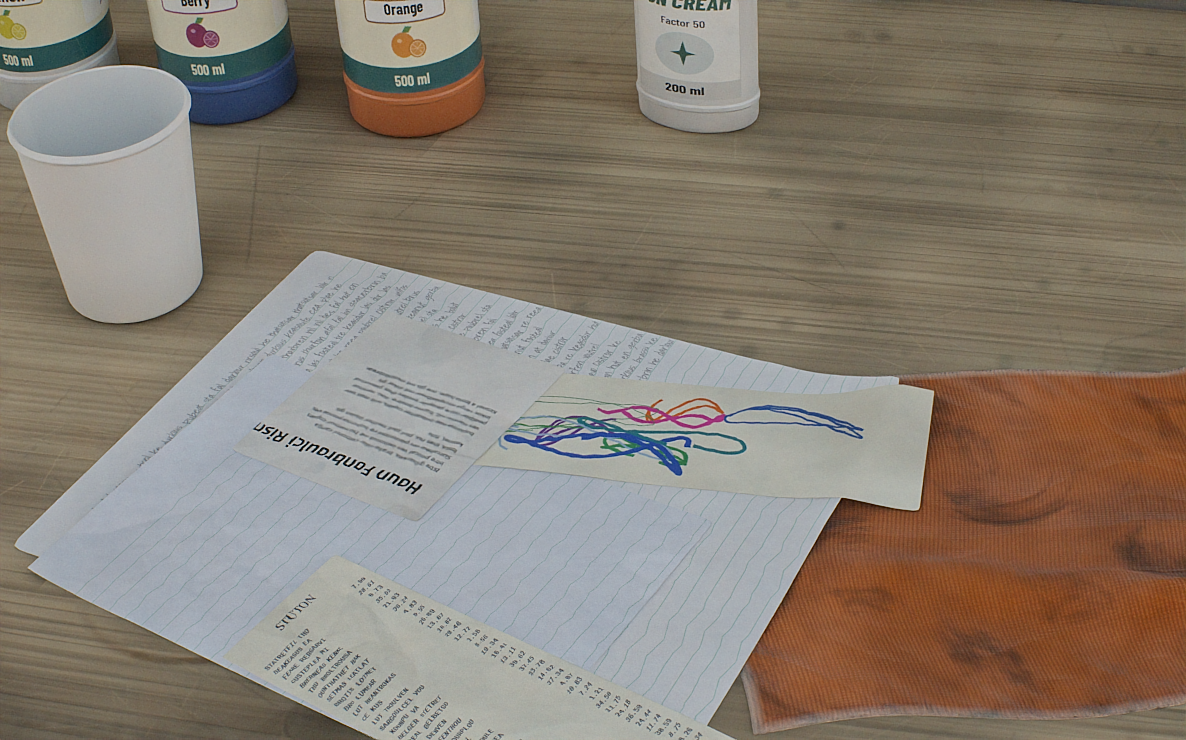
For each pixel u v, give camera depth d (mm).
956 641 701
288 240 926
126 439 815
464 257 907
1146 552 731
